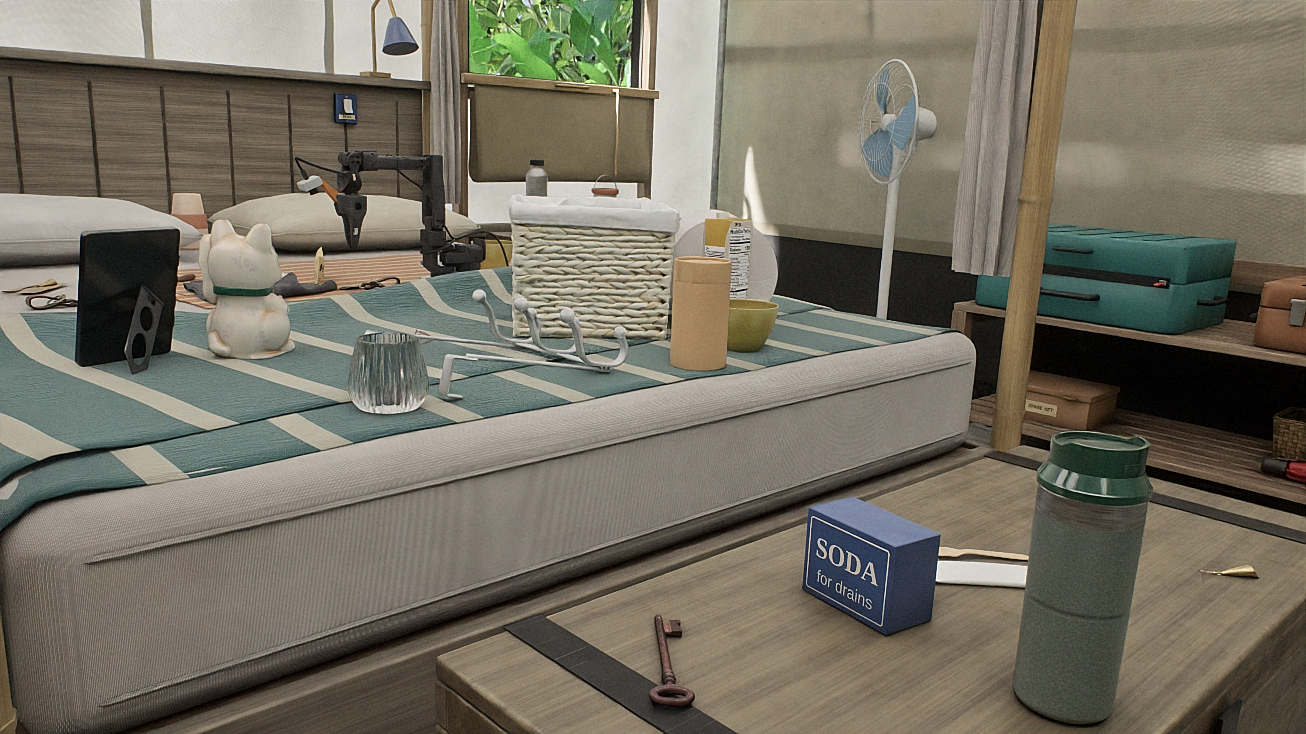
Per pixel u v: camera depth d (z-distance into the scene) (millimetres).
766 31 3858
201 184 2670
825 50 3669
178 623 867
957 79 3306
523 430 1108
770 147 3919
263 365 1294
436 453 1029
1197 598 974
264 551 909
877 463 1600
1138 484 704
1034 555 746
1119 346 3029
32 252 2056
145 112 2544
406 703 1013
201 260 1333
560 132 3472
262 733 908
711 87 4047
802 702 762
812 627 883
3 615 819
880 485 1578
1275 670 968
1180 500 1252
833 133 3686
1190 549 1098
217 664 899
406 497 1002
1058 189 3107
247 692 948
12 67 2332
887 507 1190
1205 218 2797
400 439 1023
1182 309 2415
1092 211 3043
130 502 840
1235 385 2805
